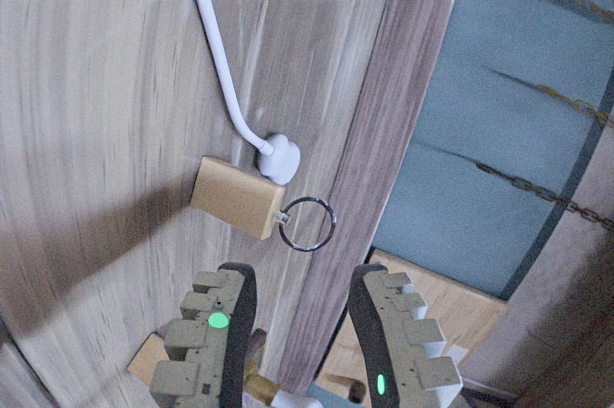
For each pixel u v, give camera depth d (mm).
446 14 336
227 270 97
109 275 117
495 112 371
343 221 495
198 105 137
